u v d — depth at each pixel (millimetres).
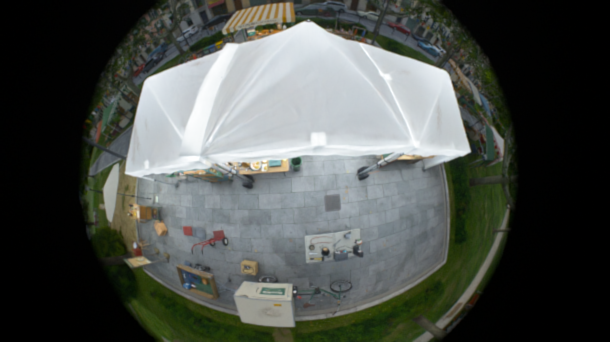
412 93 1609
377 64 1949
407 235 3149
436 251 2877
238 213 3350
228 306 2554
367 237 3200
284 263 3051
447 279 2258
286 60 1265
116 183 1312
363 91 1384
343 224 3302
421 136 1491
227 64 1906
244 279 2884
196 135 1453
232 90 1550
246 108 1427
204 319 1994
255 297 1827
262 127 1457
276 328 2313
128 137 4164
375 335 1543
